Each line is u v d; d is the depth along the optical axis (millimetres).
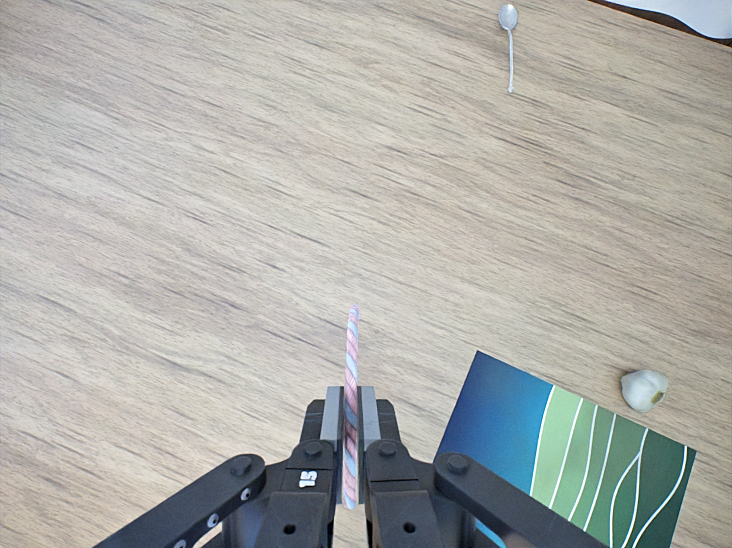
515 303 467
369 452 105
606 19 533
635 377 422
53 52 529
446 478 95
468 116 510
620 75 518
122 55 528
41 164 501
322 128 508
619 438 438
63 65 526
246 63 525
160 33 534
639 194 490
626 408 445
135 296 471
